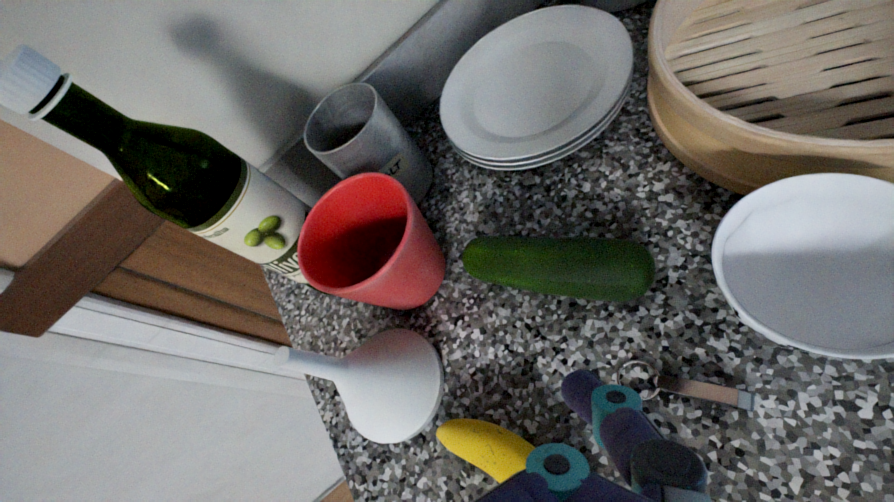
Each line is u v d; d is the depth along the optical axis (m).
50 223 0.379
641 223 0.311
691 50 0.337
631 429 0.112
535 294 0.324
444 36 0.425
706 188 0.302
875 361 0.225
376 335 0.360
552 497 0.085
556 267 0.275
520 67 0.407
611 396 0.127
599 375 0.280
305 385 0.792
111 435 0.619
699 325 0.267
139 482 0.735
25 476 0.580
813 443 0.222
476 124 0.398
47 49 0.281
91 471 0.647
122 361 0.521
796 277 0.245
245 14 0.329
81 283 0.409
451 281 0.361
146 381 0.585
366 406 0.292
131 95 0.323
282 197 0.319
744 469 0.229
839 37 0.289
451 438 0.277
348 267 0.361
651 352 0.273
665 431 0.252
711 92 0.314
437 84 0.459
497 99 0.403
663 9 0.306
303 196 0.461
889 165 0.216
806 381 0.234
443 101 0.418
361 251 0.376
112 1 0.283
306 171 0.442
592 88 0.356
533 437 0.281
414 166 0.385
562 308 0.310
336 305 0.406
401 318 0.367
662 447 0.103
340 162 0.341
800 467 0.220
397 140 0.357
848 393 0.224
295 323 0.419
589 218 0.331
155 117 0.342
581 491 0.085
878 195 0.201
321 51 0.379
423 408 0.309
